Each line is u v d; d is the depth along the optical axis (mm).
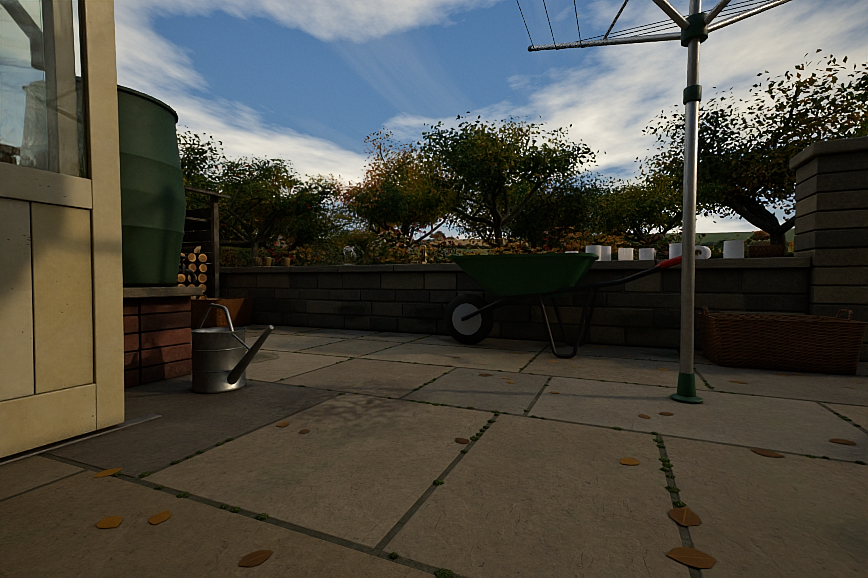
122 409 1213
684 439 1124
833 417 1322
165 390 1619
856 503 816
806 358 1953
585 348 2608
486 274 2455
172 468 952
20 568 633
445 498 816
